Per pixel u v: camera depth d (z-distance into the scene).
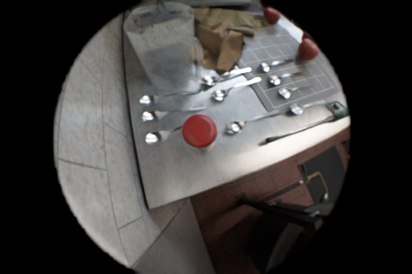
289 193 1.060
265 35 0.391
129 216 0.172
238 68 0.336
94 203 0.119
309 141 0.269
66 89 0.116
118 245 0.125
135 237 0.165
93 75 0.184
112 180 0.165
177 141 0.267
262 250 0.620
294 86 0.317
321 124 0.284
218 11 0.408
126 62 0.344
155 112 0.285
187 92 0.301
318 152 1.184
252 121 0.284
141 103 0.297
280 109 0.292
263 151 0.261
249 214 1.009
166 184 0.239
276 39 0.386
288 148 0.264
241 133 0.274
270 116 0.289
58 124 0.098
